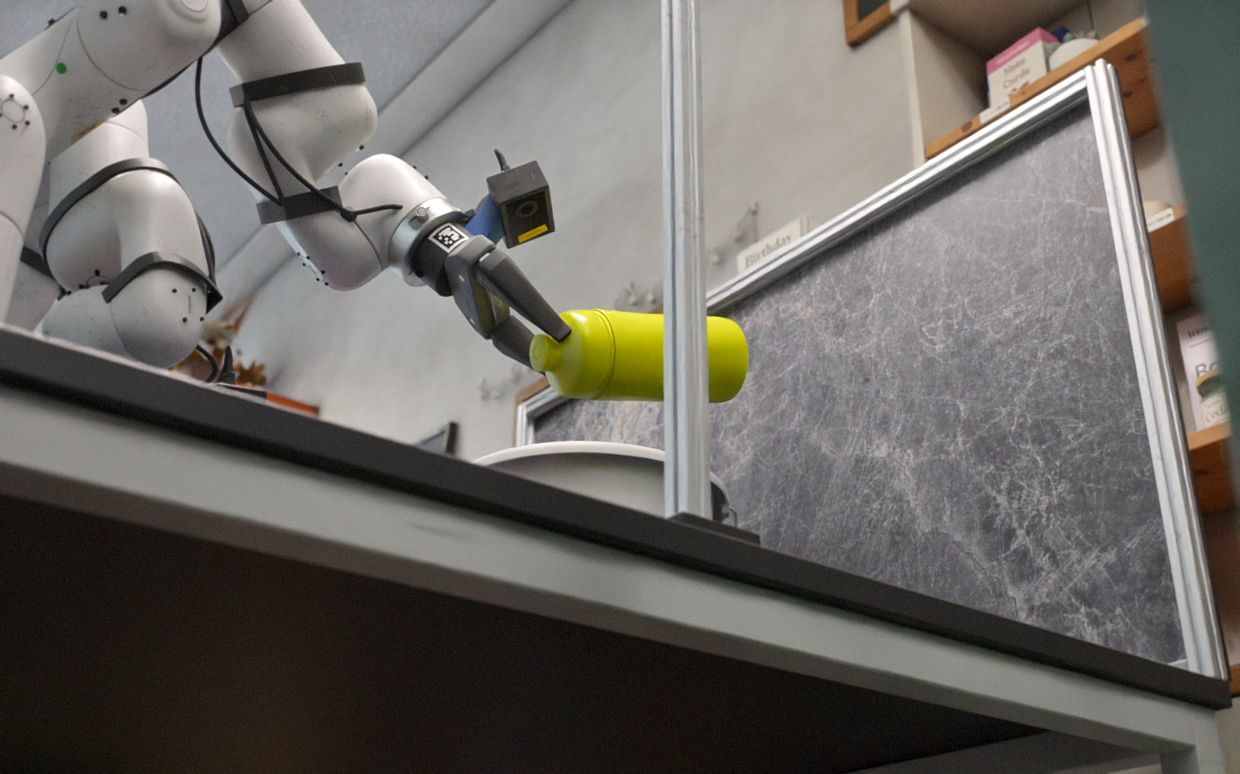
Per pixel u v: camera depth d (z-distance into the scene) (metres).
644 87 3.169
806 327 1.544
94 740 1.145
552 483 1.331
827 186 2.548
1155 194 1.931
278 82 1.109
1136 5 2.052
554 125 3.467
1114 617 1.135
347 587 0.781
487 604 0.809
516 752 1.185
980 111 2.179
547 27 3.652
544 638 0.872
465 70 3.837
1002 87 2.038
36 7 3.636
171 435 0.587
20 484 0.557
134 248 1.072
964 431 1.319
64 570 0.756
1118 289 1.223
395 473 0.639
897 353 1.419
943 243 1.411
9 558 0.738
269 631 0.860
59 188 1.134
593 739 1.138
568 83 3.470
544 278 3.290
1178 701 1.008
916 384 1.386
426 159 4.042
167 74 1.063
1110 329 1.218
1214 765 1.009
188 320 1.073
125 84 1.062
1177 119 0.319
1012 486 1.255
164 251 1.074
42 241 1.127
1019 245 1.329
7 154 0.870
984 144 1.376
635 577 0.722
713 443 1.619
